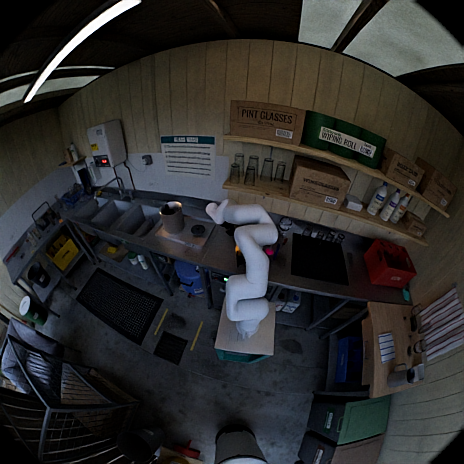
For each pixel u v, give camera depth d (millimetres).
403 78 363
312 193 914
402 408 360
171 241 1247
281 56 582
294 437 753
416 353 544
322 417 735
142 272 1822
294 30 413
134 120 1073
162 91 875
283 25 387
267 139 781
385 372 537
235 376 1267
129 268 1841
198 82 806
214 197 1455
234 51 613
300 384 1181
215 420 925
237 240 585
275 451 652
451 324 339
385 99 522
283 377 1251
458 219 470
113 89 854
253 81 747
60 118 1056
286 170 1121
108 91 865
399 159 577
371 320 821
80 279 1802
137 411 857
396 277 895
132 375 1129
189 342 1487
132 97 917
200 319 1679
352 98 626
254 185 1060
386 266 876
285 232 1383
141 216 1644
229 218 712
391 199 814
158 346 1423
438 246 683
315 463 348
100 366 1093
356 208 948
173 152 1228
